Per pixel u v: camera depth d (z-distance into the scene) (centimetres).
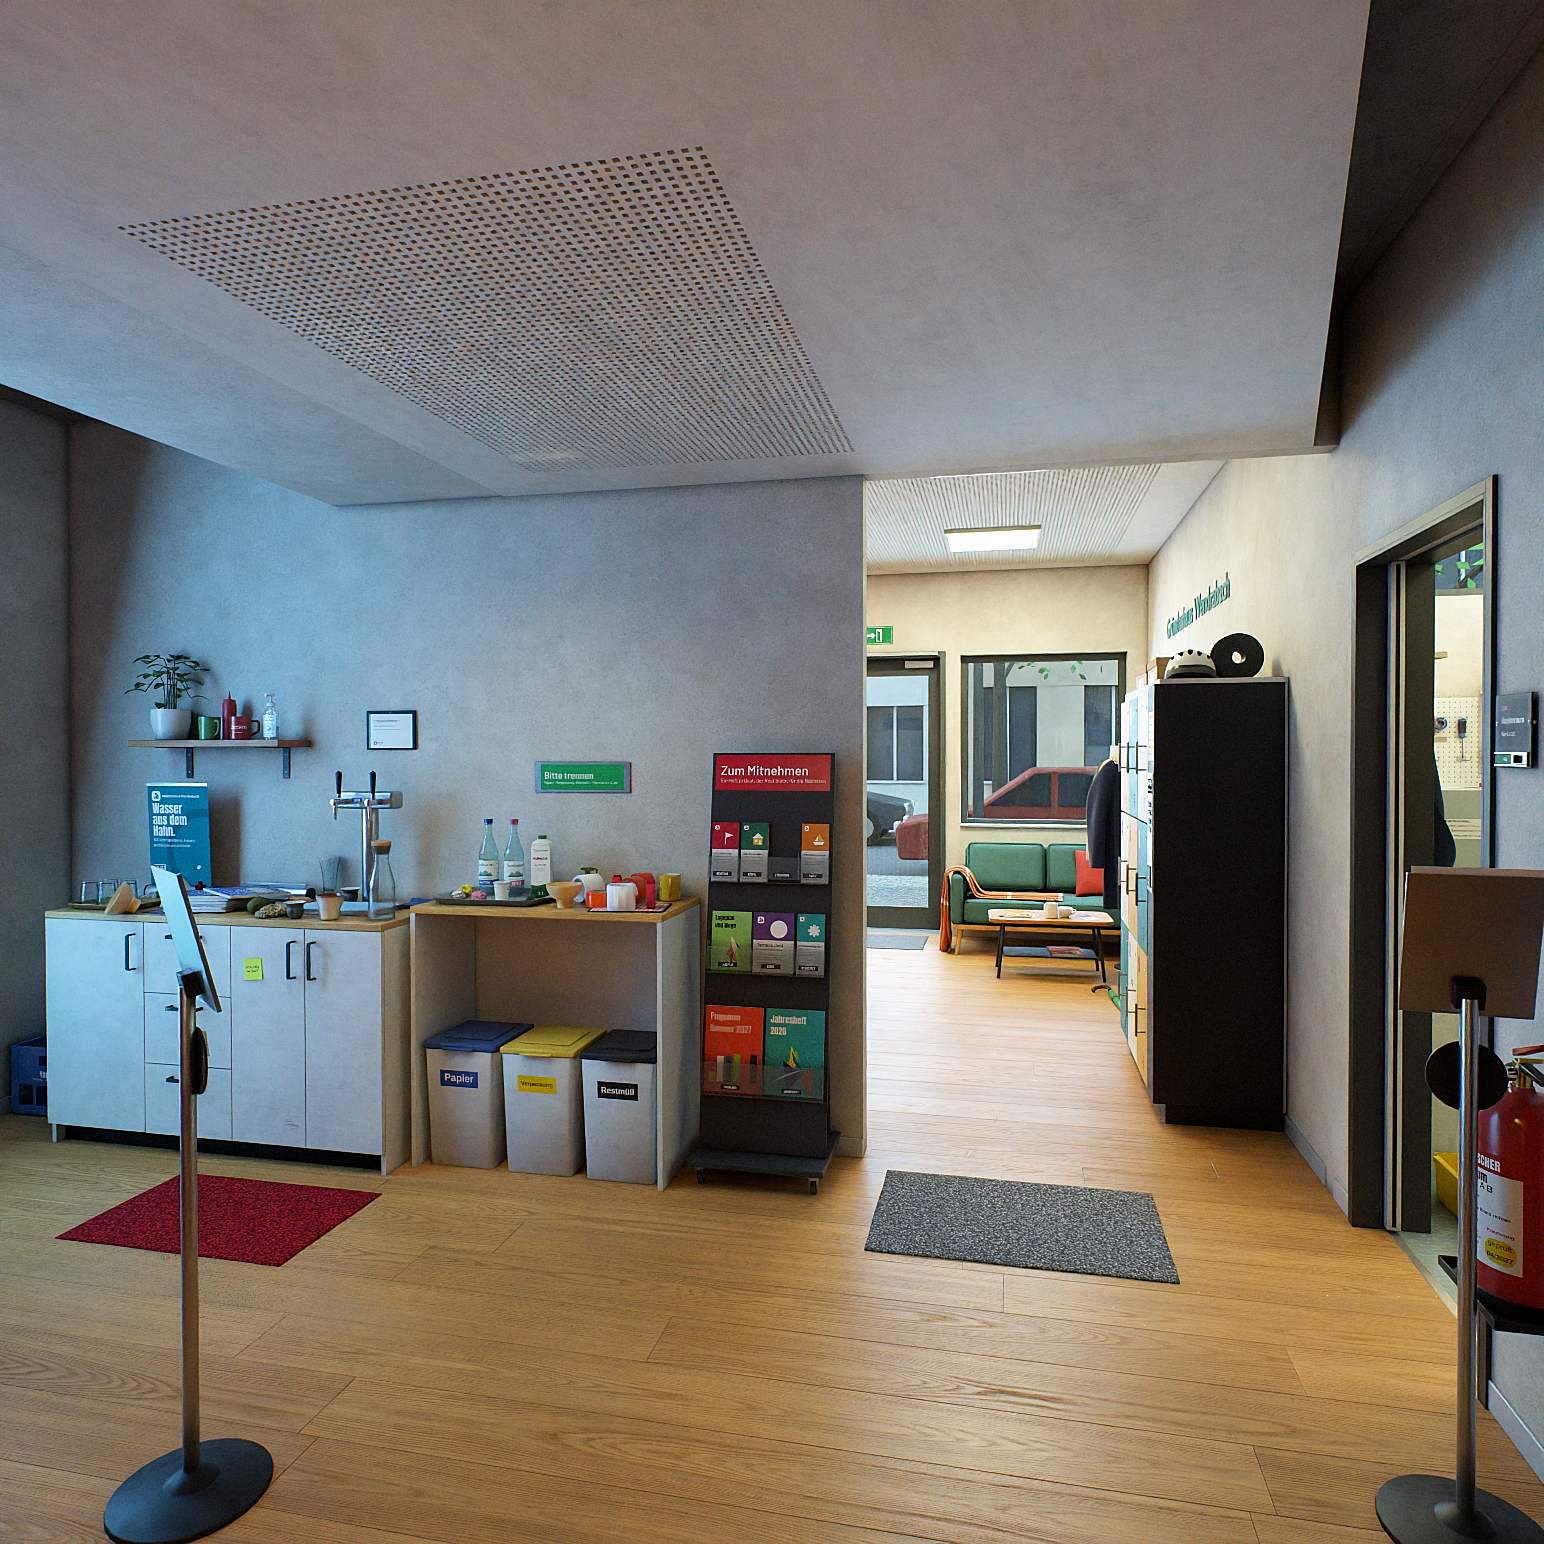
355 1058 362.2
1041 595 815.8
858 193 186.6
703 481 384.7
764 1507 203.0
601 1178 358.3
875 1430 226.1
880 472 372.6
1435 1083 197.9
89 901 405.9
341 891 425.3
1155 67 152.4
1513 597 223.0
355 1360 252.4
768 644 383.7
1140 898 451.1
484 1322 269.1
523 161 176.3
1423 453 271.2
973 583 827.4
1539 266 212.3
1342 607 336.4
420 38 146.0
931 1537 195.2
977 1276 292.4
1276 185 184.2
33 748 437.4
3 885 424.4
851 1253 305.9
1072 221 196.6
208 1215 330.6
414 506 415.5
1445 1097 197.3
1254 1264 299.0
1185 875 408.7
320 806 427.0
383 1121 361.1
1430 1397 237.3
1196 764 407.2
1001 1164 371.8
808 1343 259.4
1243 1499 205.0
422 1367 249.5
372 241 204.0
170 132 168.0
